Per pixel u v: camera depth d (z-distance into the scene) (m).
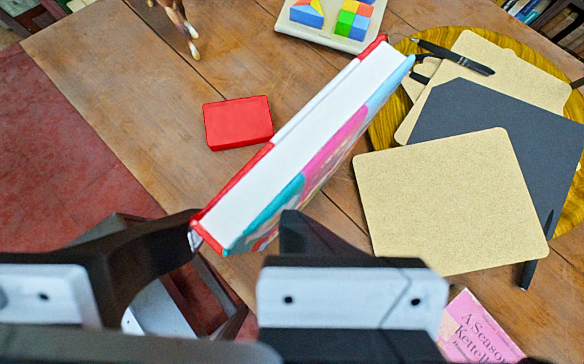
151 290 0.514
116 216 0.554
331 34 0.386
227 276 0.285
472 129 0.321
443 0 0.434
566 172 0.306
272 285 0.050
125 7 0.392
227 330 0.638
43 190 1.023
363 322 0.053
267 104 0.332
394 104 0.364
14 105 1.126
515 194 0.301
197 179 0.317
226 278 0.285
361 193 0.311
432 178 0.310
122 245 0.084
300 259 0.057
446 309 0.261
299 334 0.051
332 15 0.394
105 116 0.335
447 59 0.343
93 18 0.382
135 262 0.090
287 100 0.358
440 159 0.314
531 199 0.302
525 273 0.289
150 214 1.018
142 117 0.338
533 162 0.310
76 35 0.371
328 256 0.059
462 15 0.426
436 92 0.334
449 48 0.401
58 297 0.052
